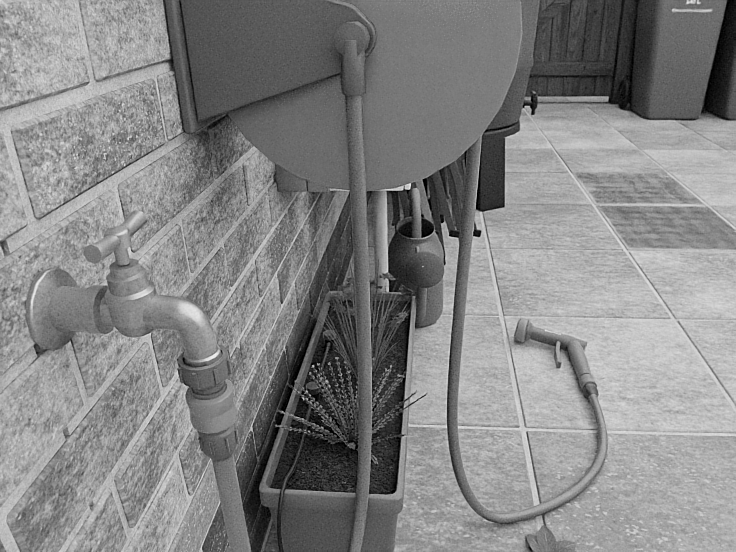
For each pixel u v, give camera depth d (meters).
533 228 2.220
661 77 3.763
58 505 0.436
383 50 0.626
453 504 1.050
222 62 0.625
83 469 0.470
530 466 1.134
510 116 2.320
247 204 0.901
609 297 1.720
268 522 1.036
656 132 3.579
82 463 0.468
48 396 0.425
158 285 0.601
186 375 0.422
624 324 1.581
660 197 2.497
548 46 4.331
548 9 4.199
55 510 0.433
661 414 1.246
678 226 2.198
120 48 0.515
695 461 1.119
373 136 0.668
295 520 0.875
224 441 0.454
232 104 0.644
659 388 1.327
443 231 2.218
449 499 1.061
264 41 0.611
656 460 1.127
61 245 0.439
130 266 0.402
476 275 1.876
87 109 0.468
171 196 0.627
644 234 2.137
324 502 0.839
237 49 0.618
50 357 0.427
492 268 1.930
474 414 1.271
